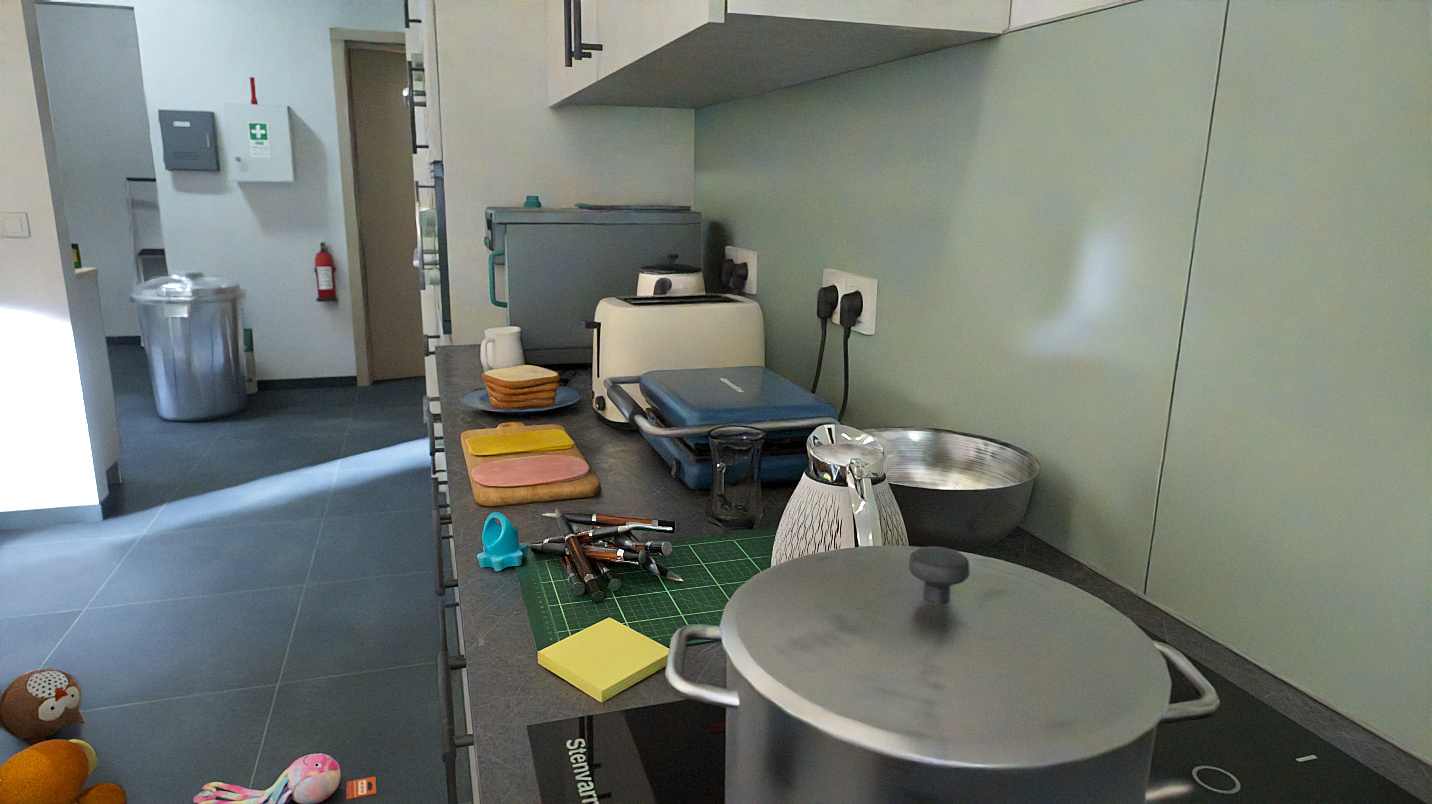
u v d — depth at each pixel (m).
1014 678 0.414
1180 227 0.780
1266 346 0.707
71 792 1.644
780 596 0.499
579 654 0.704
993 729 0.386
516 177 2.020
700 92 1.710
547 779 0.570
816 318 1.517
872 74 1.285
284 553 3.126
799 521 0.762
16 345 3.181
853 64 1.273
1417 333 0.599
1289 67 0.675
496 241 1.776
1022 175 0.979
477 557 0.883
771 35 1.034
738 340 1.397
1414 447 0.605
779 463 1.099
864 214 1.332
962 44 1.072
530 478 1.095
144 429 4.602
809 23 0.952
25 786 1.587
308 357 5.508
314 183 5.297
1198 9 0.750
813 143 1.489
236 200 5.195
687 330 1.362
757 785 0.443
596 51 1.443
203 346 4.667
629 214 1.776
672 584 0.852
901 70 1.209
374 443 4.429
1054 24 0.918
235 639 2.544
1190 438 0.783
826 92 1.431
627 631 0.739
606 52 1.368
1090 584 0.873
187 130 4.974
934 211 1.151
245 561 3.056
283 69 5.115
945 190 1.124
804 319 1.565
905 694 0.405
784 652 0.443
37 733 2.040
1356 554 0.647
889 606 0.472
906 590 0.489
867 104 1.304
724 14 0.901
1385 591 0.629
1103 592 0.856
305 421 4.802
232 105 4.955
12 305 3.150
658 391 1.192
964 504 0.844
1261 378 0.713
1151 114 0.804
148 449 4.272
